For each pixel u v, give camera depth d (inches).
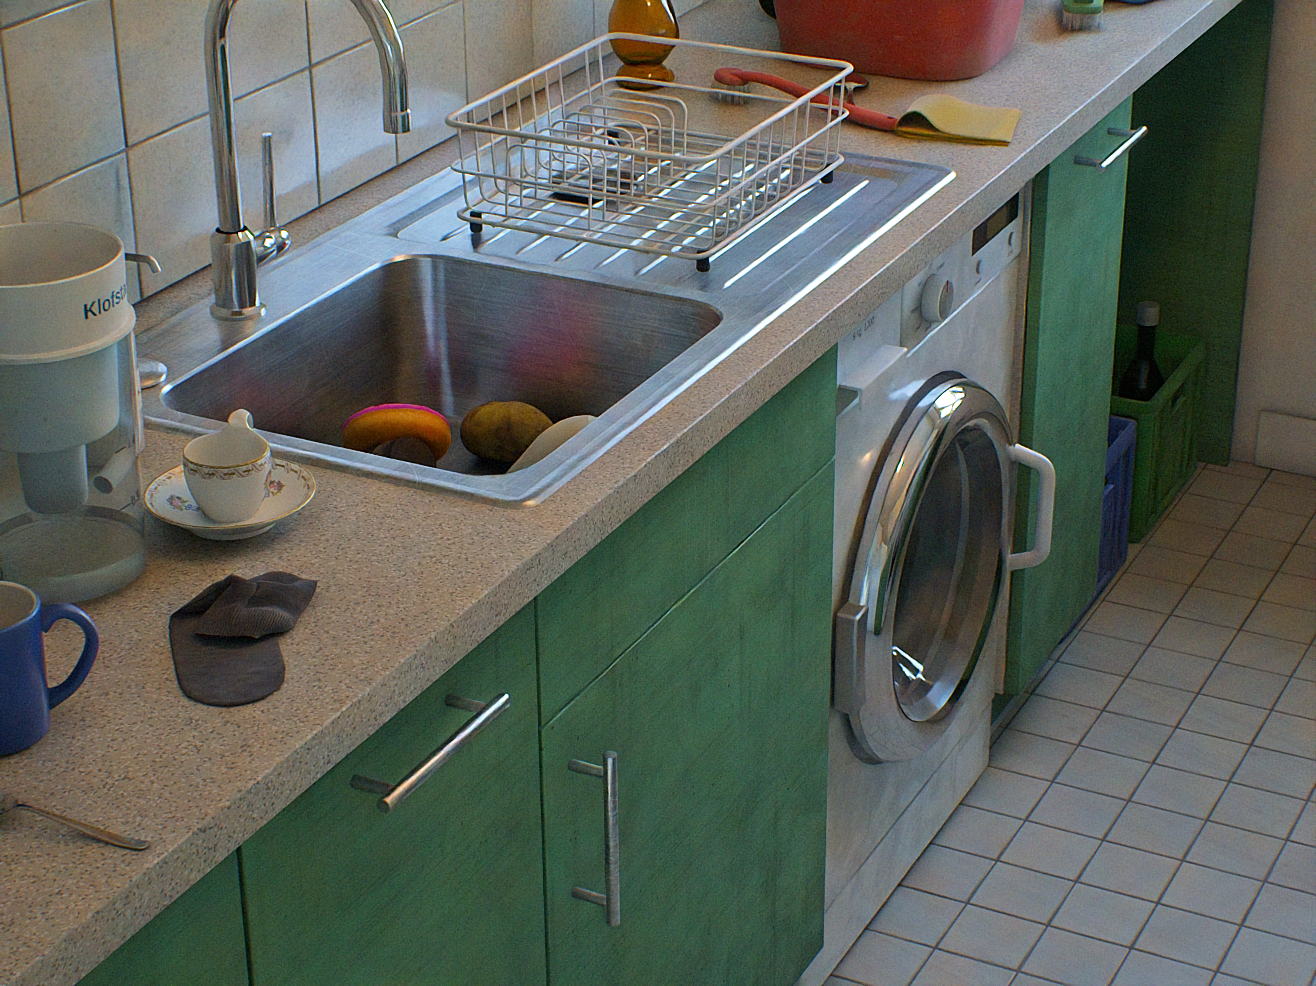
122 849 63.48
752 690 98.26
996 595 121.91
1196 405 162.61
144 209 95.96
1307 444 164.48
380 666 71.67
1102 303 130.91
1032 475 125.75
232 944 68.47
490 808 80.46
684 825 94.81
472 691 77.88
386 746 73.82
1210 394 165.32
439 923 78.88
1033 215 120.04
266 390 94.74
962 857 126.27
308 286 98.14
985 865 125.63
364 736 70.86
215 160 92.99
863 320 103.86
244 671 71.28
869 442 107.65
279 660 71.85
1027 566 122.42
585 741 85.75
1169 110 159.15
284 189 103.88
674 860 94.60
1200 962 118.35
